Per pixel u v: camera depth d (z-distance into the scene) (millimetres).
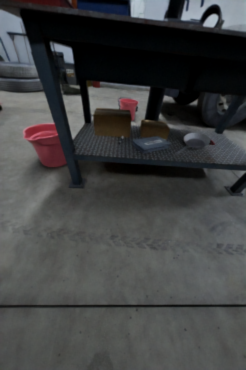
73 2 703
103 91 4509
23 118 2010
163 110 3151
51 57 530
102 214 854
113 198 964
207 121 2326
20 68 3096
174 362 444
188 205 973
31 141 956
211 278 636
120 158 854
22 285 560
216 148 1058
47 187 991
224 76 637
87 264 638
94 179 1102
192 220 877
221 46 489
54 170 1147
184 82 653
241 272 667
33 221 780
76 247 691
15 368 411
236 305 573
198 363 447
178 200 1002
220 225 866
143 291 578
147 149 880
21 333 464
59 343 454
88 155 833
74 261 643
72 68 4658
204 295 585
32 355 432
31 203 873
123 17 401
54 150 1068
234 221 899
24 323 482
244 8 1745
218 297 584
